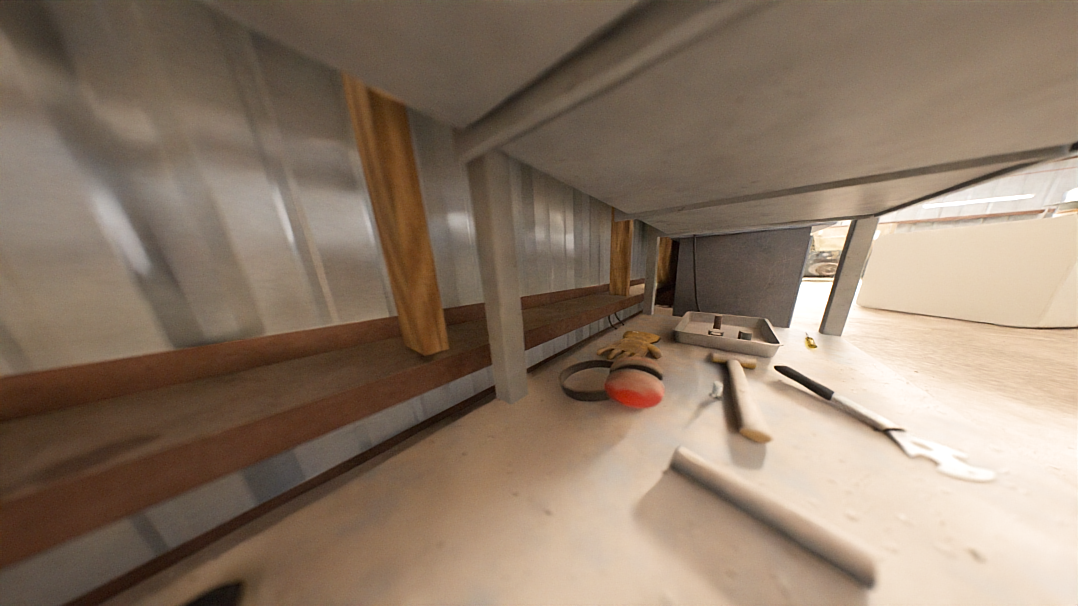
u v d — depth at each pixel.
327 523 0.214
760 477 0.253
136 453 0.176
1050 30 0.133
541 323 0.567
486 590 0.168
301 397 0.250
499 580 0.173
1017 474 0.252
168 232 0.282
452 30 0.128
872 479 0.249
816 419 0.346
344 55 0.141
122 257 0.249
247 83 0.298
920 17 0.125
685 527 0.206
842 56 0.148
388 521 0.215
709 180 0.360
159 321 0.270
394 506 0.228
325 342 0.384
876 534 0.198
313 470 0.409
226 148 0.289
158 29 0.248
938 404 0.377
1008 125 0.226
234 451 0.208
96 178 0.237
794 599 0.161
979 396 0.658
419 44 0.135
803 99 0.186
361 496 0.239
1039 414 0.577
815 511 0.217
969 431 0.316
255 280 0.320
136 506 0.174
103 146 0.244
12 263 0.211
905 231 5.633
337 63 0.147
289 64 0.319
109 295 0.246
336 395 0.259
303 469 0.408
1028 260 1.274
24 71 0.206
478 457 0.286
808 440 0.305
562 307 0.789
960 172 0.343
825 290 3.290
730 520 0.211
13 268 0.211
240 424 0.208
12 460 0.171
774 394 0.414
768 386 0.441
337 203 0.375
